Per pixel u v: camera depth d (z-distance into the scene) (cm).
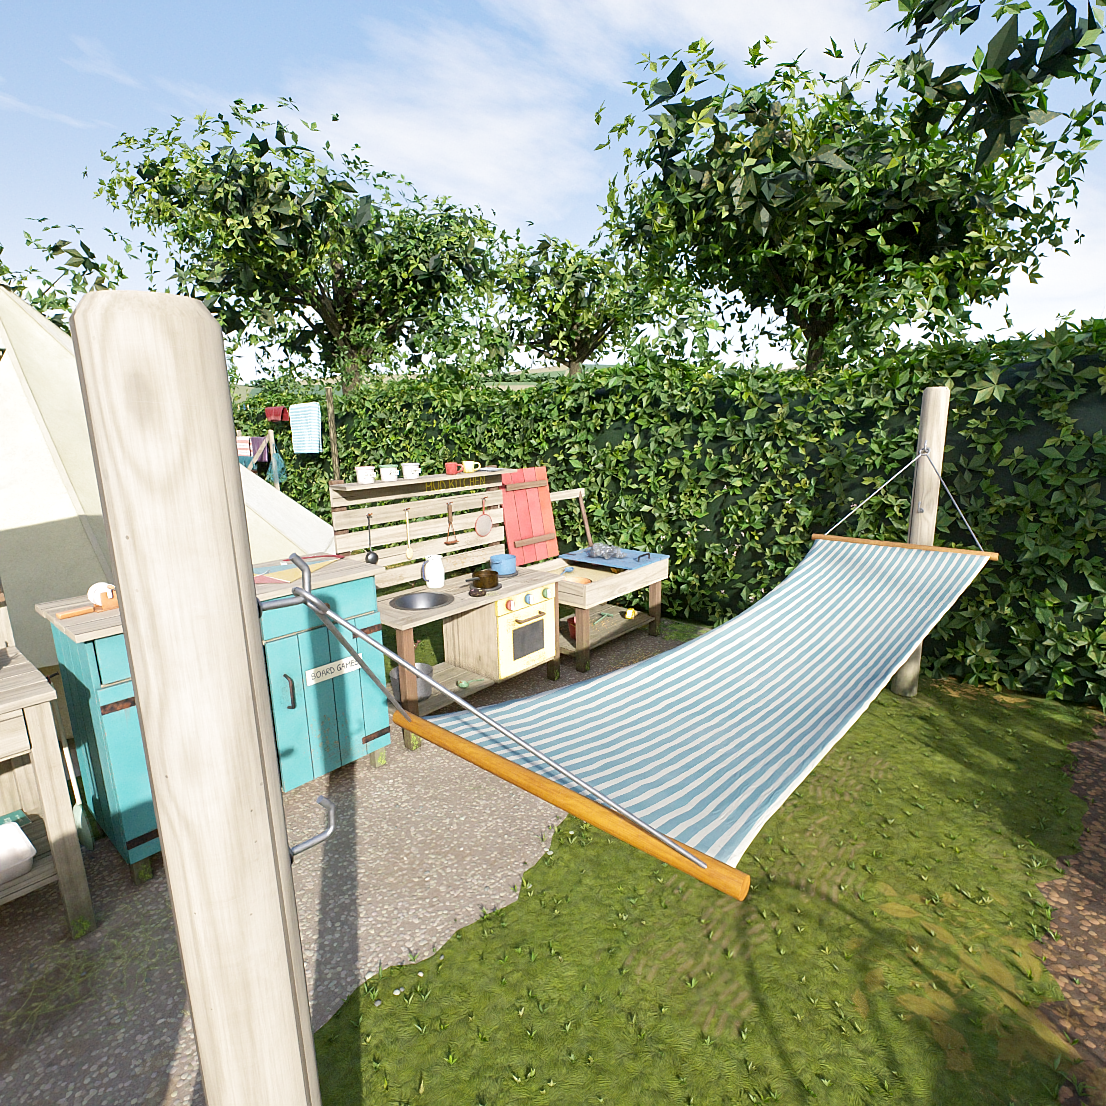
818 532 393.3
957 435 338.9
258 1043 67.3
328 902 199.1
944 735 293.9
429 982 170.1
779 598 246.6
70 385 378.2
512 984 169.0
